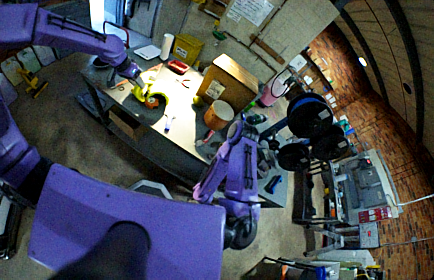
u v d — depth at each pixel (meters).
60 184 0.101
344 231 1.752
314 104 0.423
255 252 1.245
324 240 2.007
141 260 0.066
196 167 1.280
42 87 0.769
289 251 1.449
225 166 0.450
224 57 0.696
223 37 1.815
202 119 0.740
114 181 0.985
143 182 0.942
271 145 0.658
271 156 0.900
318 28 1.123
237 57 2.104
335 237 1.247
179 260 0.135
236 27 1.678
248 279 1.004
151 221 0.149
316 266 0.796
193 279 0.125
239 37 1.799
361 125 2.790
